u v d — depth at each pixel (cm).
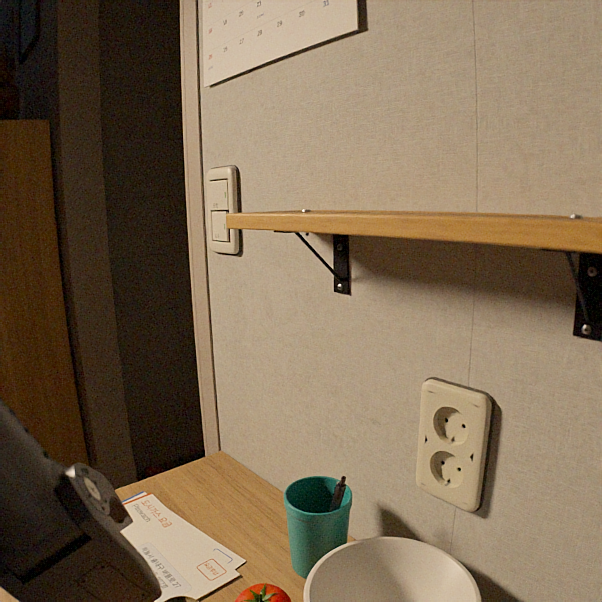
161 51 191.8
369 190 47.6
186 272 215.7
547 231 25.1
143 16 183.8
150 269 204.1
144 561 31.8
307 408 60.6
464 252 40.4
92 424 148.7
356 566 45.1
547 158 33.5
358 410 53.5
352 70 46.6
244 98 61.1
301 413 61.7
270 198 60.0
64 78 128.3
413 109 42.0
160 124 197.2
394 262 46.6
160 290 208.5
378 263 48.2
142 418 210.4
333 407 56.7
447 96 39.1
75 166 134.9
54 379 147.9
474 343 40.9
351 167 48.9
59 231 145.2
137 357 205.4
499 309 38.6
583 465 34.2
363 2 43.9
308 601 38.4
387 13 42.0
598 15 28.3
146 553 53.5
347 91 47.6
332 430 57.4
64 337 148.6
